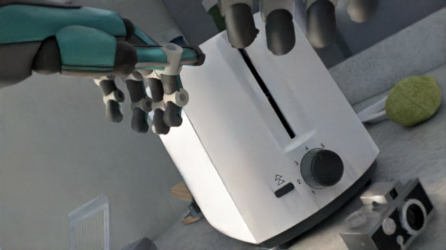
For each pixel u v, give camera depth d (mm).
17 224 541
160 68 187
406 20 668
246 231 359
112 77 226
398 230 262
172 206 727
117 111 222
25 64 155
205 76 340
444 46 644
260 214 347
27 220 551
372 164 384
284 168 343
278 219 345
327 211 353
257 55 353
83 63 164
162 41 866
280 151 343
